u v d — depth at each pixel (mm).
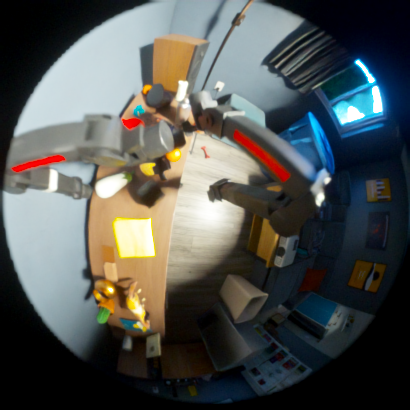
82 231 359
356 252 699
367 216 640
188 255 1066
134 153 168
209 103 215
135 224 390
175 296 985
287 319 1448
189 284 1048
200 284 1088
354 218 911
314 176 114
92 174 408
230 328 687
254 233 1206
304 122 633
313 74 264
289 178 133
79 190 234
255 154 169
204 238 1127
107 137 101
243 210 1286
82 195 258
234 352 397
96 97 210
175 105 462
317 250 1103
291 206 133
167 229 441
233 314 752
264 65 451
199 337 1014
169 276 988
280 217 162
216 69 613
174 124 460
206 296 1101
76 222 312
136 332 309
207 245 1134
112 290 284
